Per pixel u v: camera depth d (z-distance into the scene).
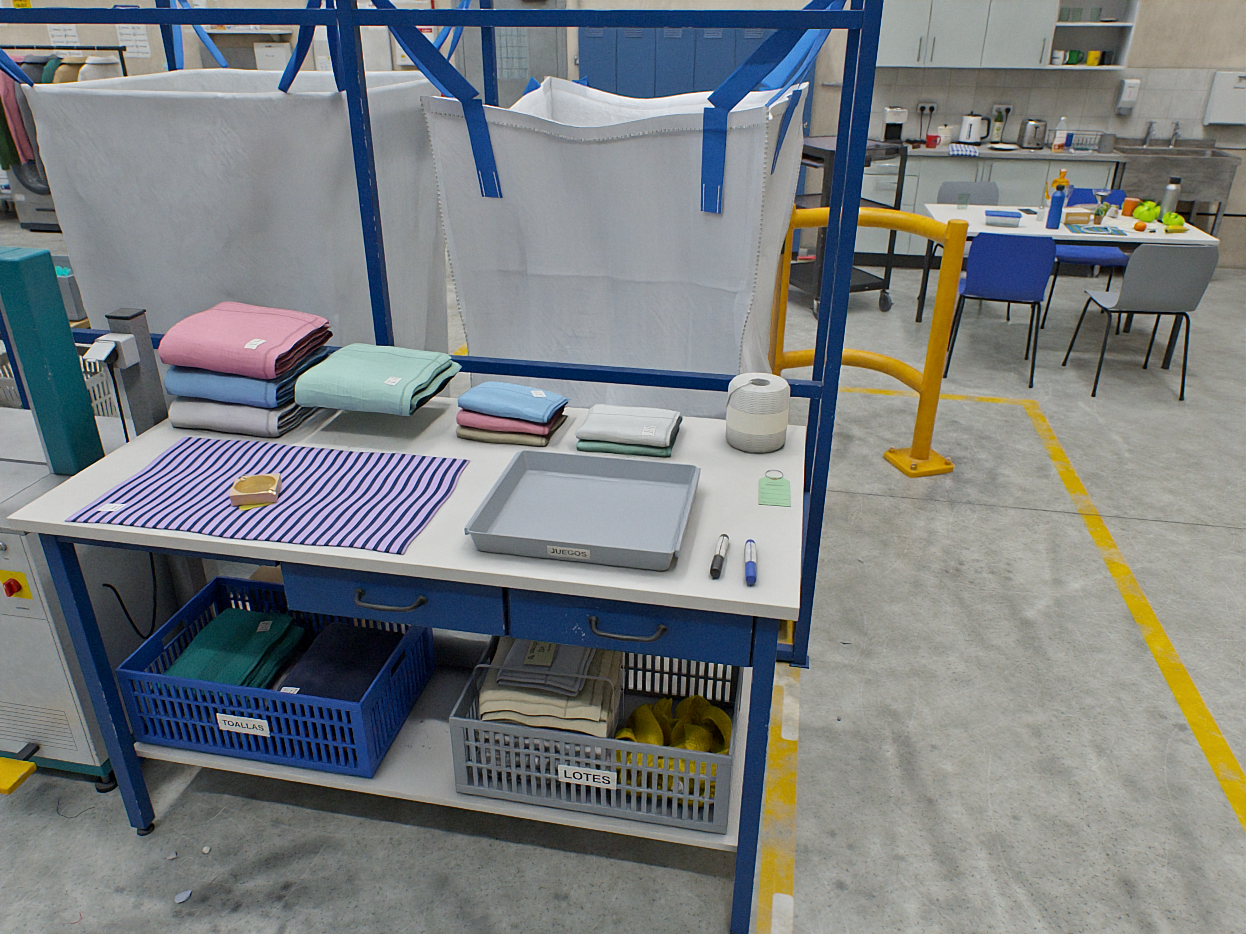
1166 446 4.279
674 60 6.956
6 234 8.250
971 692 2.722
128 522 1.800
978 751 2.505
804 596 2.720
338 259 2.687
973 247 4.755
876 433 4.400
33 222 8.274
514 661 2.050
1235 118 6.738
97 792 2.363
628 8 7.318
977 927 2.022
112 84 3.043
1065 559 3.388
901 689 2.733
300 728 2.056
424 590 1.732
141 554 2.359
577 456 1.976
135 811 2.200
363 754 2.048
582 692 1.997
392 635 2.317
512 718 1.978
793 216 3.911
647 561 1.641
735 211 2.399
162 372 3.062
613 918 2.039
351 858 2.181
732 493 1.925
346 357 2.208
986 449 4.243
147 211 2.697
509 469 1.912
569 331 2.756
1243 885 2.122
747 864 1.881
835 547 3.459
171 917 2.038
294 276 2.757
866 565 3.347
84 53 8.353
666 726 2.131
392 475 1.987
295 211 2.636
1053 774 2.430
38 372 2.088
